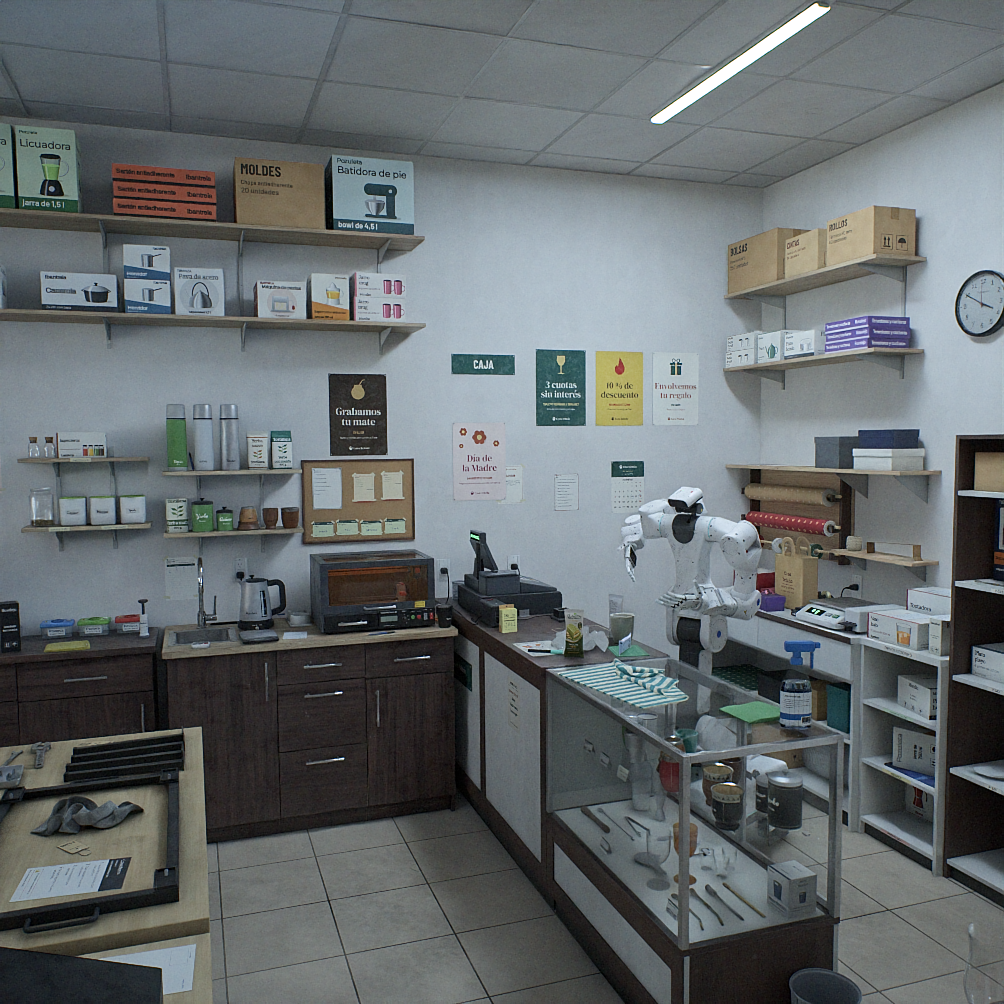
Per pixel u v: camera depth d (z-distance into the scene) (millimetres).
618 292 5113
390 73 3649
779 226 5237
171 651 3904
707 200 5255
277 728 4083
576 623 3506
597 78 3717
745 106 4047
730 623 4972
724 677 5198
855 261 4223
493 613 4086
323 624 4185
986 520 3636
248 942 3266
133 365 4322
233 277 4441
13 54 3442
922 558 4286
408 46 3401
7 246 4117
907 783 4145
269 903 3541
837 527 4679
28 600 4245
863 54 3507
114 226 4106
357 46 3398
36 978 975
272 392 4539
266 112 4070
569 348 5040
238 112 4067
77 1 3033
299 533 4630
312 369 4594
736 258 5141
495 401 4921
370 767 4235
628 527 4124
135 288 4031
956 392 4069
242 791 4051
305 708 4117
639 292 5155
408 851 3979
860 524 4682
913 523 4338
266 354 4517
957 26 3267
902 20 3224
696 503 3768
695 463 5349
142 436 4357
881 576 4551
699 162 4863
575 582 5150
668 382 5250
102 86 3757
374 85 3771
